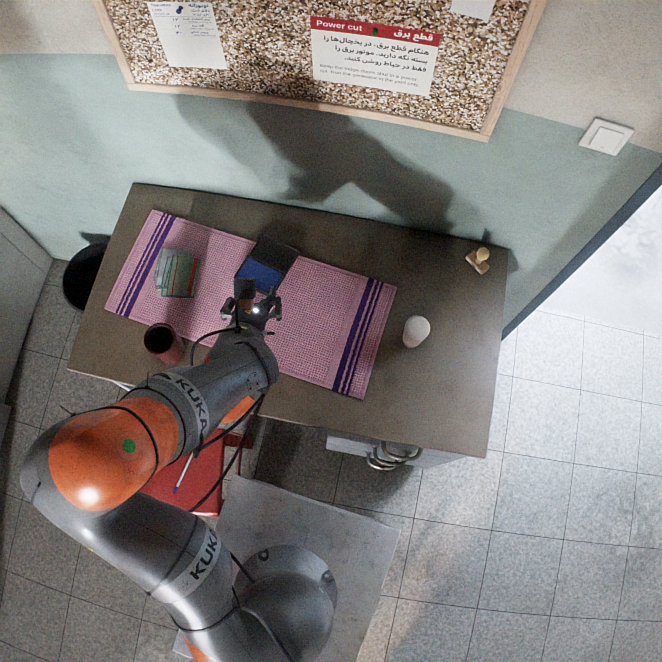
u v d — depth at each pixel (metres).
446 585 1.772
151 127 1.142
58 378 1.987
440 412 1.214
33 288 2.035
